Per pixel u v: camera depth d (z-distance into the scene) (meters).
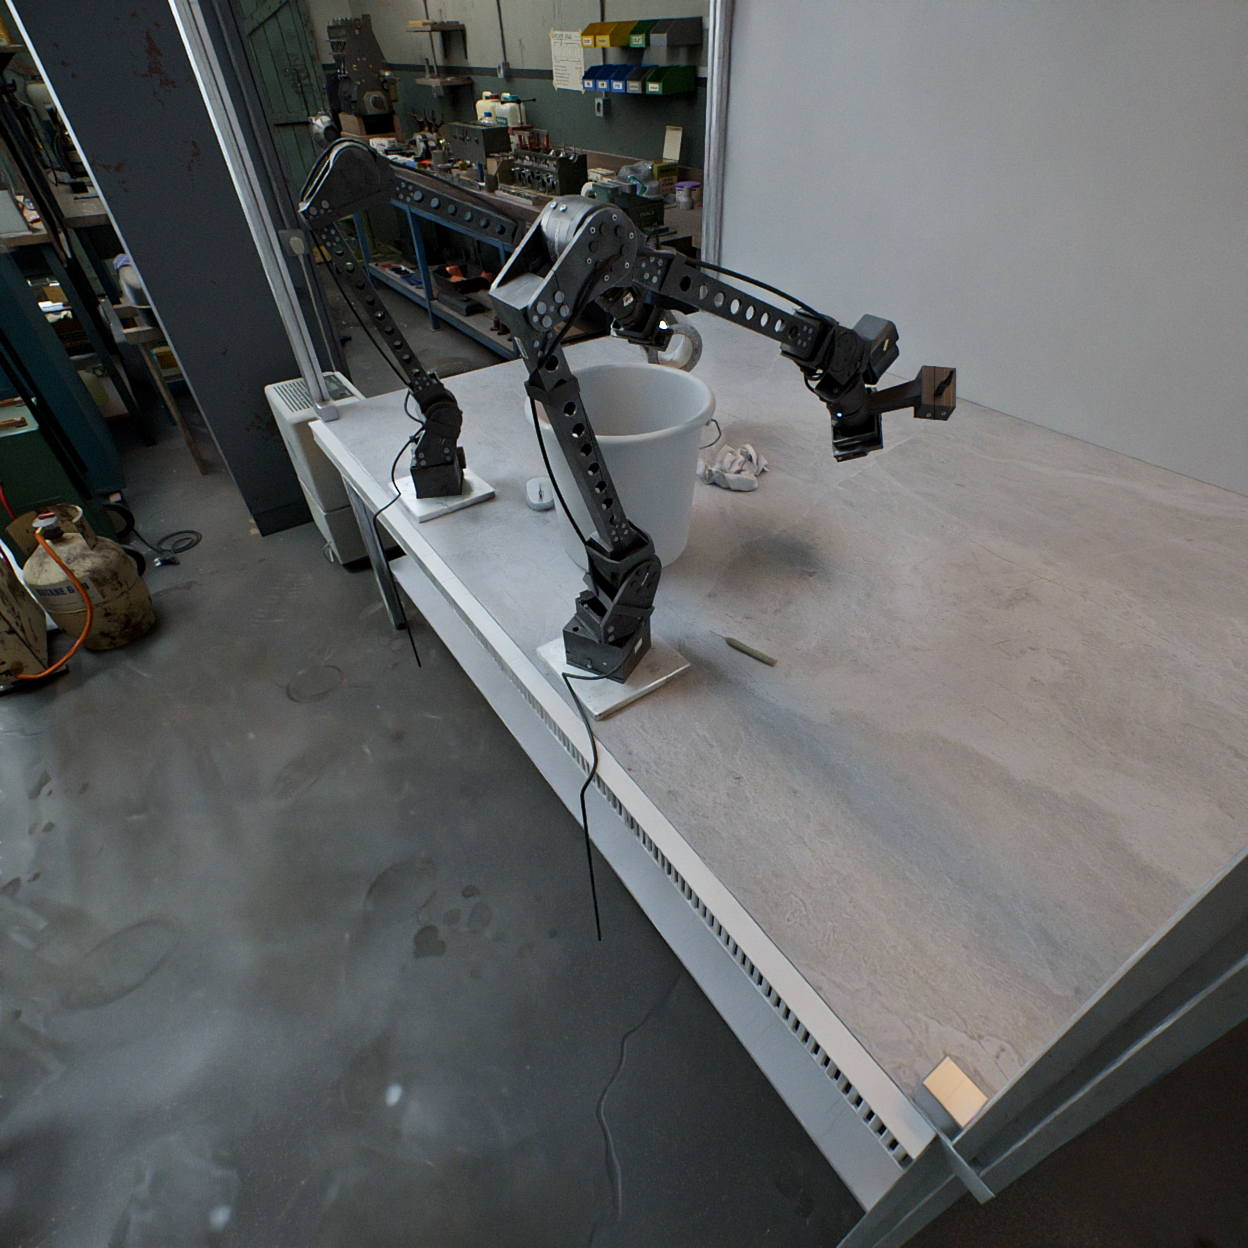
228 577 2.454
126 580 2.125
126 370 3.836
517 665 1.028
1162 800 0.815
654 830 0.807
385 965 1.405
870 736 0.900
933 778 0.847
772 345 2.015
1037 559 1.180
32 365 2.361
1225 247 1.197
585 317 3.963
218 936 1.465
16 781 1.797
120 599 2.113
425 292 4.327
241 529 2.696
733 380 1.826
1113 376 1.405
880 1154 0.962
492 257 4.854
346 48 4.171
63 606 2.034
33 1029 1.343
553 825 1.639
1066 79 1.286
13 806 1.738
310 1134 1.196
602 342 2.085
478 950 1.421
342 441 1.621
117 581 2.094
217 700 1.992
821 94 1.682
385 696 1.981
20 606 2.059
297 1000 1.361
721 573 1.180
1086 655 1.001
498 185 3.181
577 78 3.363
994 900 0.729
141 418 3.204
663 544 1.143
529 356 0.678
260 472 2.516
